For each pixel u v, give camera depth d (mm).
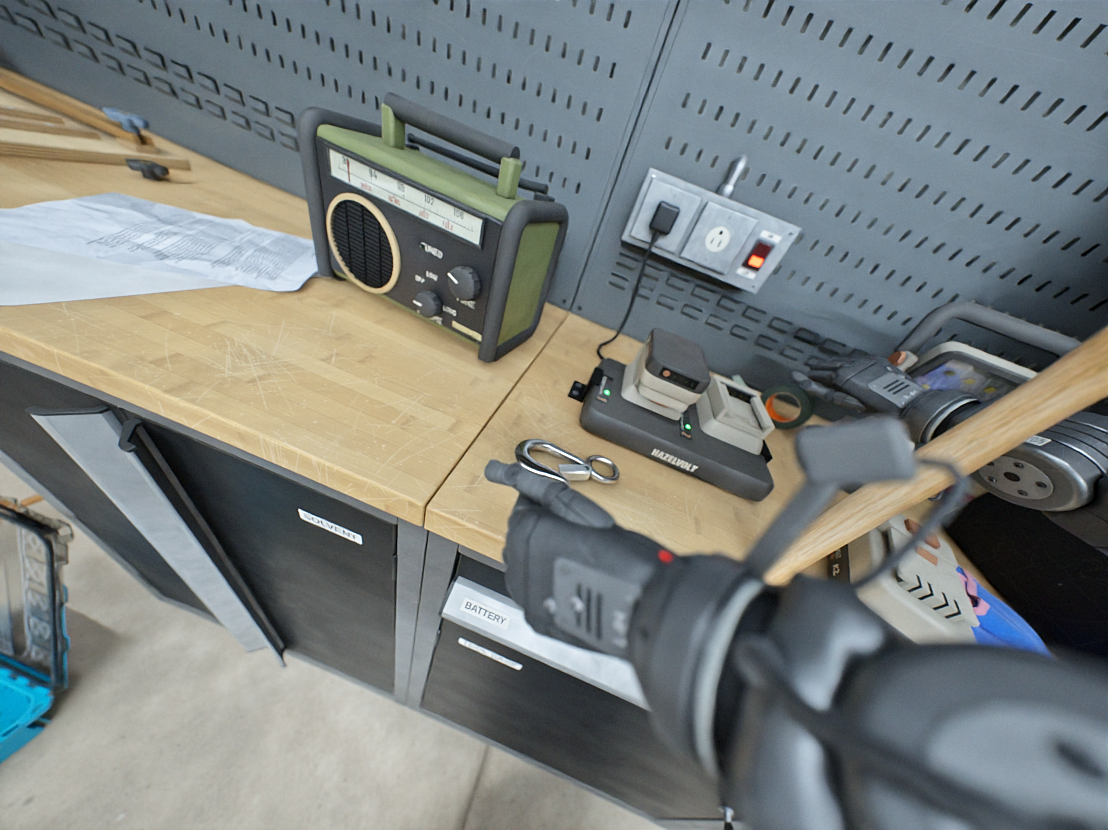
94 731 688
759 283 541
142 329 309
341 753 752
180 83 640
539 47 485
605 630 130
